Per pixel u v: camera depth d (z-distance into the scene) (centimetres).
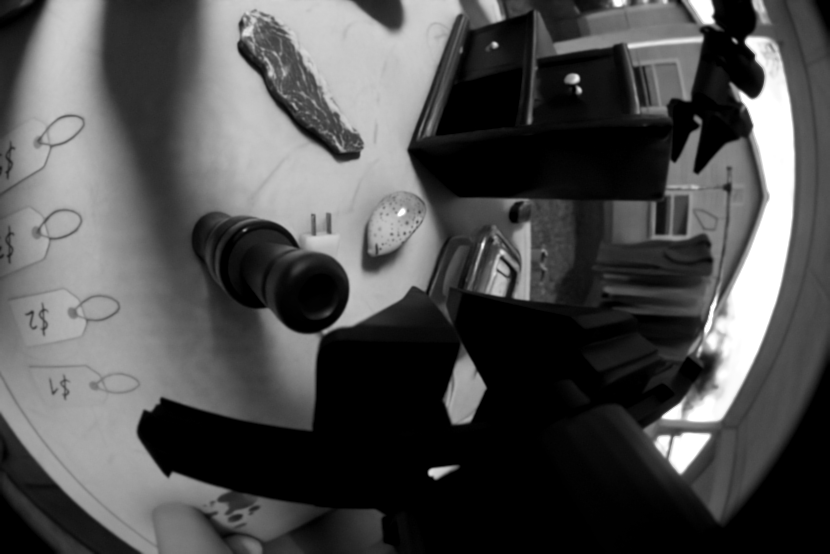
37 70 8.9
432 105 30.5
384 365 5.5
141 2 13.3
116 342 12.9
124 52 13.2
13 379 6.0
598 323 6.0
